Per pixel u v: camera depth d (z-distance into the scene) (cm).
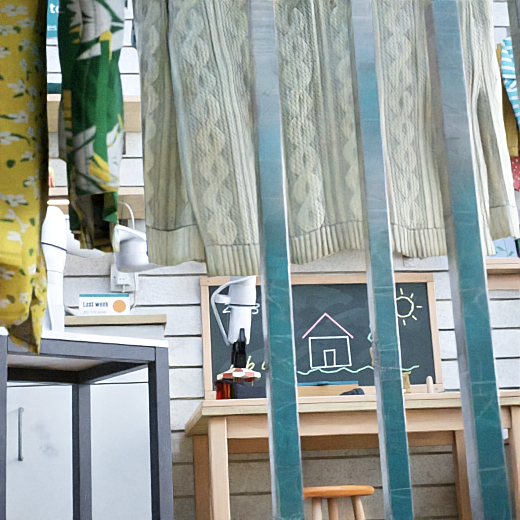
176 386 345.3
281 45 148.8
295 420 100.9
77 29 93.4
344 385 334.7
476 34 152.7
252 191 142.9
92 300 327.8
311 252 141.6
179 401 344.2
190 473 339.0
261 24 110.7
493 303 367.4
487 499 87.4
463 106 95.9
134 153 362.9
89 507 264.2
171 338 348.9
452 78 96.5
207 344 348.5
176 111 144.5
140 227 356.7
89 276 351.4
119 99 94.6
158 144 143.9
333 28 150.6
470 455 89.4
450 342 361.8
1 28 95.9
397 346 118.7
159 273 353.7
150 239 141.0
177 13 147.5
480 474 87.8
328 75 148.8
